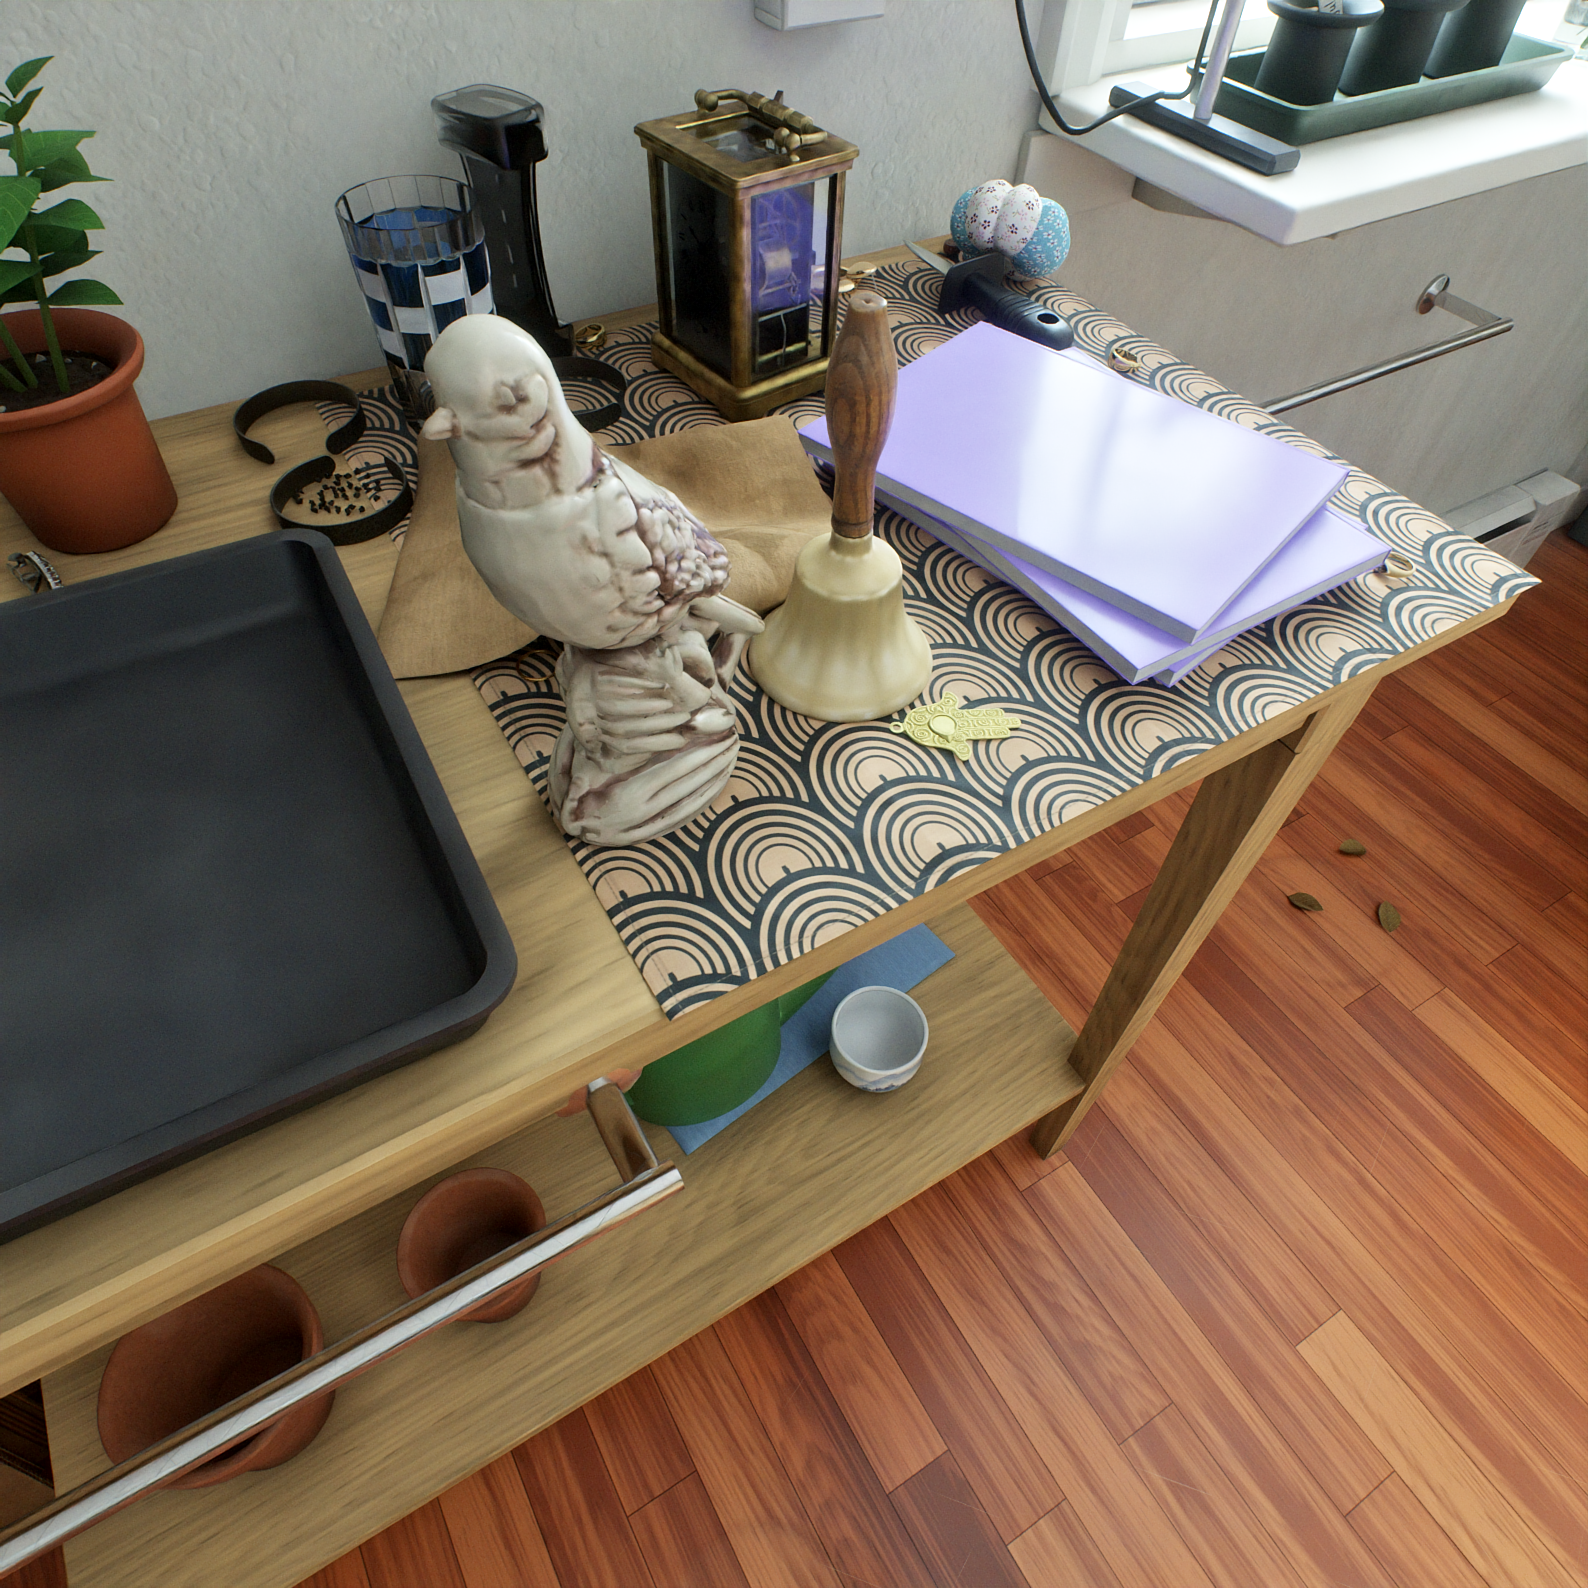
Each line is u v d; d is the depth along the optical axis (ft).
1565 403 5.187
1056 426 1.776
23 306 1.707
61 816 1.280
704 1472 3.090
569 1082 1.142
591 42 1.874
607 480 0.926
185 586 1.450
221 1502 2.468
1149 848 4.651
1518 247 3.968
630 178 2.073
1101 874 4.550
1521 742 5.149
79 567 1.606
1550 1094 3.949
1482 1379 3.313
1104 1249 3.535
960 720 1.442
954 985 3.425
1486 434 4.955
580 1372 2.667
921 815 1.336
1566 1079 3.990
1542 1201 3.685
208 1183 1.014
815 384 1.962
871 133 2.275
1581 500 6.209
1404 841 4.721
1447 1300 3.463
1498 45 2.407
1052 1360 3.311
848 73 2.157
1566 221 4.020
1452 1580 2.977
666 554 1.018
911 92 2.258
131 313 1.791
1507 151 2.239
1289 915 4.441
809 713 1.433
